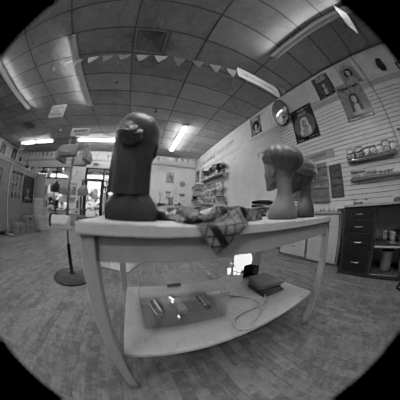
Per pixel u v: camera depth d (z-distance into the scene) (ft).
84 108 10.099
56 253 5.298
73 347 1.045
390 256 1.859
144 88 9.312
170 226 1.145
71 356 0.796
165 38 4.969
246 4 2.327
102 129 14.737
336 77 4.265
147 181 1.359
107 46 4.553
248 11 2.777
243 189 14.224
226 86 9.194
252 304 2.266
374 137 3.231
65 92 7.084
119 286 4.129
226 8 2.827
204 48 5.844
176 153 24.183
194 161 25.047
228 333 1.539
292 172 2.055
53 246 6.103
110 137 17.053
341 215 4.868
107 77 7.263
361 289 2.156
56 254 5.179
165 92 10.038
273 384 0.718
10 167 4.597
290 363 1.072
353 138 4.538
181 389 0.862
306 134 7.607
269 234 1.603
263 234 1.567
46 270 3.357
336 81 4.401
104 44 4.309
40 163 16.584
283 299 2.234
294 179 2.601
